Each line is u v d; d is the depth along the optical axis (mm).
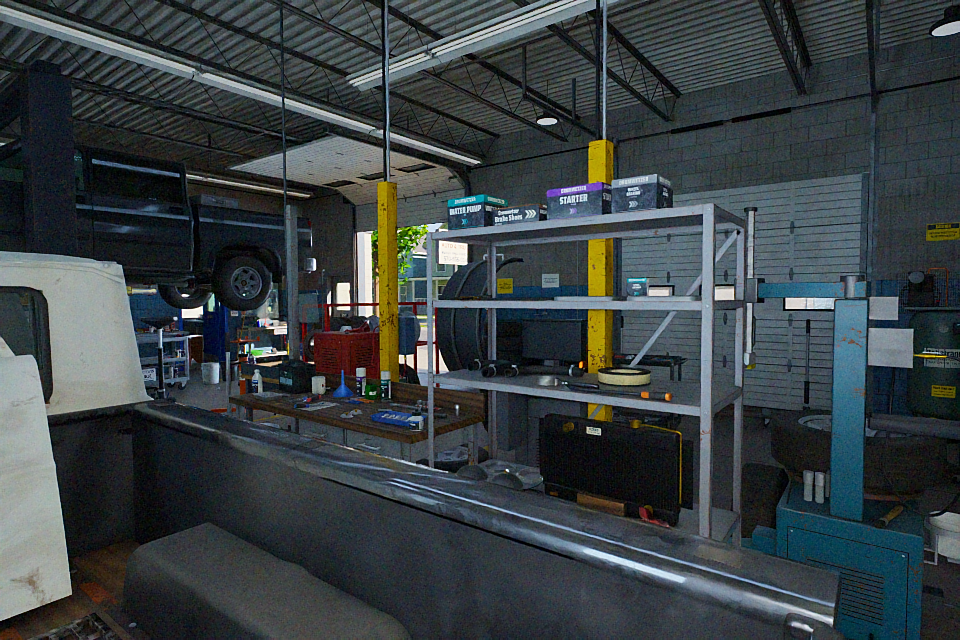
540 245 9493
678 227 2453
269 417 6987
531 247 9607
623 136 8498
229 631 1078
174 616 1228
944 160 6197
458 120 8973
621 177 8545
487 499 973
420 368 11618
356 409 3181
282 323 12878
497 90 7827
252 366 4925
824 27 6032
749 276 2567
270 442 1362
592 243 2851
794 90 7069
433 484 1052
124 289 1978
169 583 1242
